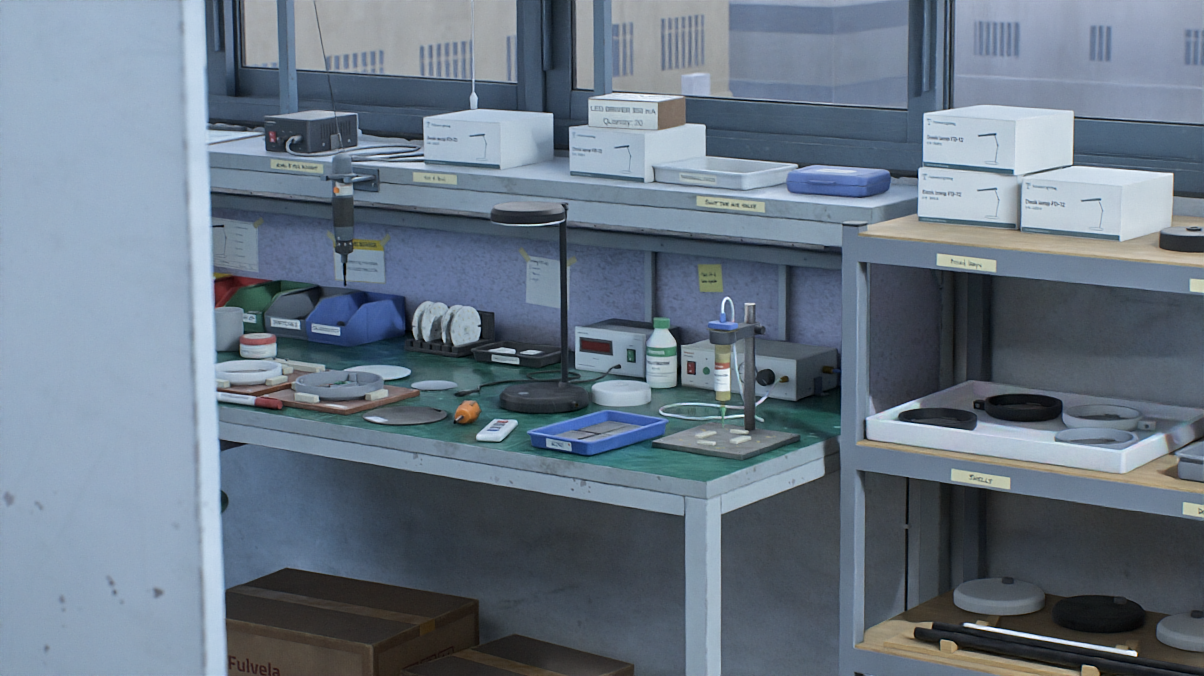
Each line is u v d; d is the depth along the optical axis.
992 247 4.153
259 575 5.802
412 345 5.171
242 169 5.249
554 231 5.115
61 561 1.754
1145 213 4.228
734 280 4.921
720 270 4.934
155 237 1.661
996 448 4.225
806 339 4.852
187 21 1.625
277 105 5.573
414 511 5.521
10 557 1.782
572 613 5.326
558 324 5.167
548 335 5.185
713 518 4.163
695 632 4.193
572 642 5.337
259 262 5.588
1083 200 4.200
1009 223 4.307
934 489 4.747
